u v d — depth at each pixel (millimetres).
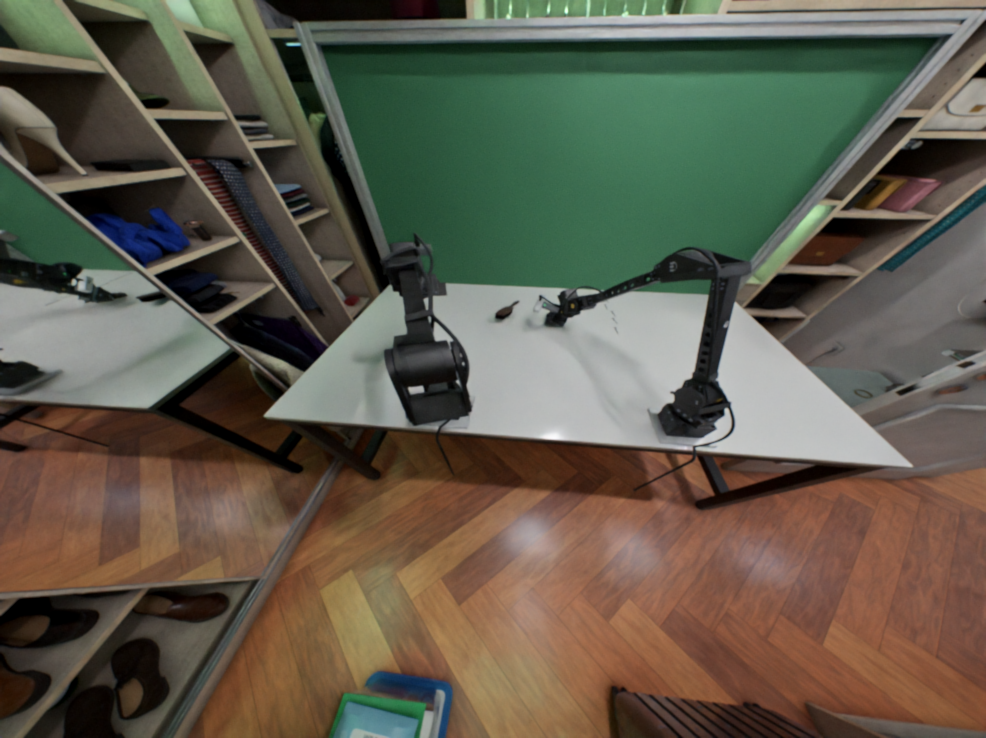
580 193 1088
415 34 769
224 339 859
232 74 944
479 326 1188
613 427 794
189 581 827
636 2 1065
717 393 656
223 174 887
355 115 952
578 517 1353
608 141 950
